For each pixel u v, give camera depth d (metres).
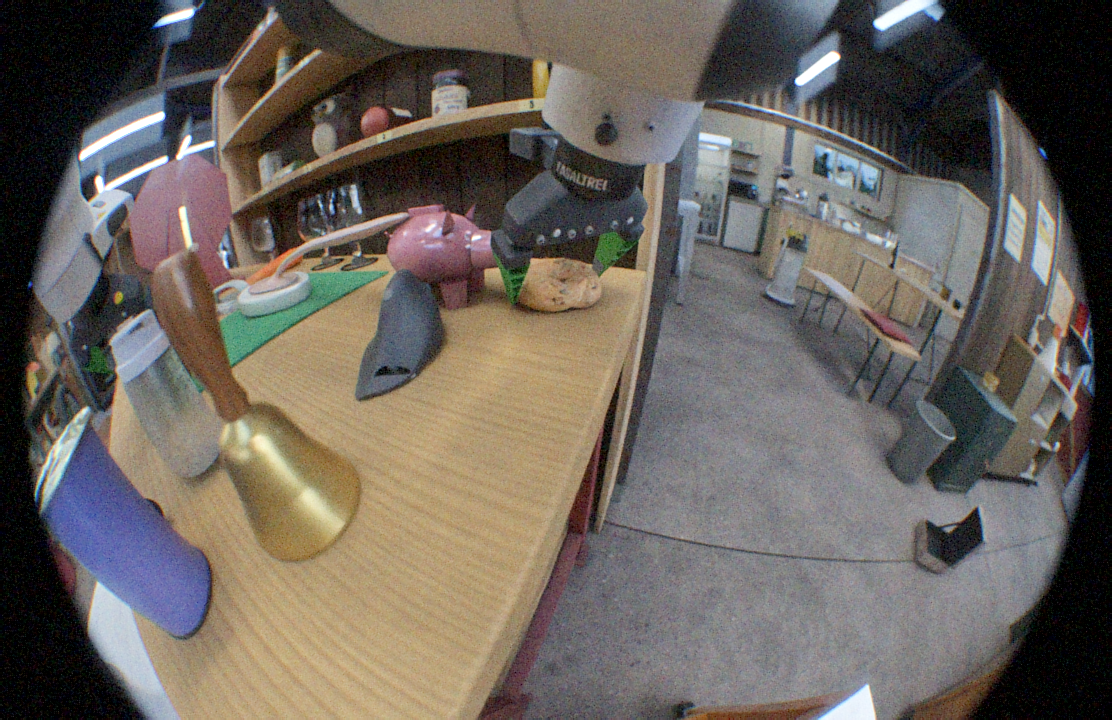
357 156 0.508
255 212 0.818
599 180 0.168
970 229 1.486
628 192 0.182
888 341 1.032
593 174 0.165
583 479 0.577
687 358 1.700
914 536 0.638
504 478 0.136
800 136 3.376
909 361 1.811
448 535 0.111
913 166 2.420
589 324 0.261
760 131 3.651
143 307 0.125
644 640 0.610
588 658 0.580
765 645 0.535
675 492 0.995
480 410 0.172
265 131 0.617
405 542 0.106
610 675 0.539
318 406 0.170
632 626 0.645
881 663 0.331
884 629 0.420
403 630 0.078
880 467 0.963
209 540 0.081
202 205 0.362
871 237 2.487
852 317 2.535
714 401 1.391
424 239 0.248
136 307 0.112
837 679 0.368
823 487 0.939
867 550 0.677
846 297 1.543
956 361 0.742
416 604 0.087
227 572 0.073
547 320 0.266
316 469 0.103
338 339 0.244
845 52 1.683
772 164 3.906
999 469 0.542
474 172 0.607
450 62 0.454
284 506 0.086
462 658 0.073
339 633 0.071
